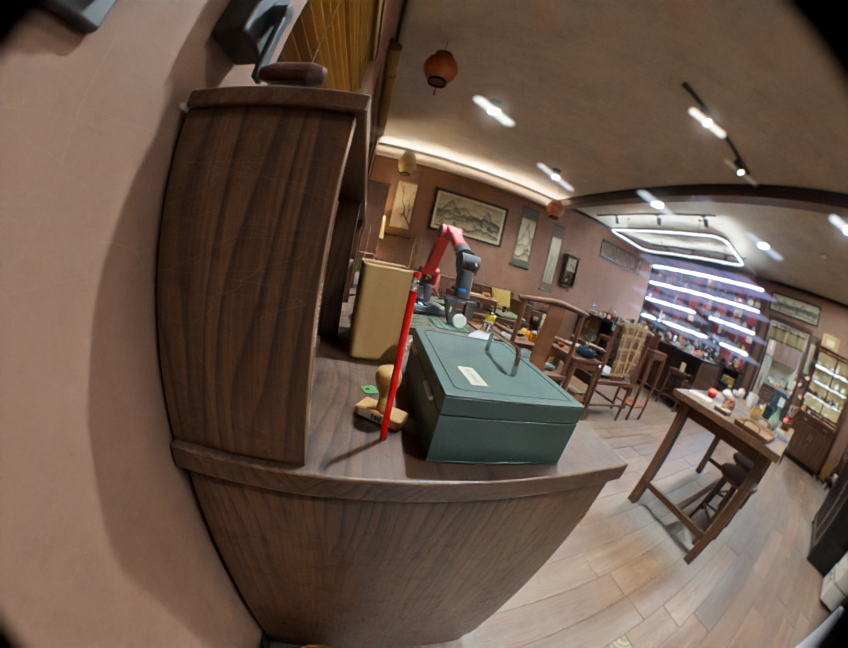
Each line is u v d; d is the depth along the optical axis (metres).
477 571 0.367
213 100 0.131
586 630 0.531
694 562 0.693
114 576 0.082
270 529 0.267
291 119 0.155
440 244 1.214
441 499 0.270
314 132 0.162
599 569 0.805
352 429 0.320
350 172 0.329
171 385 0.196
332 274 0.577
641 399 3.160
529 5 0.803
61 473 0.068
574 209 4.591
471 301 0.978
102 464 0.110
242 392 0.210
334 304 0.597
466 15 1.034
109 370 0.127
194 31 0.086
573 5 0.676
